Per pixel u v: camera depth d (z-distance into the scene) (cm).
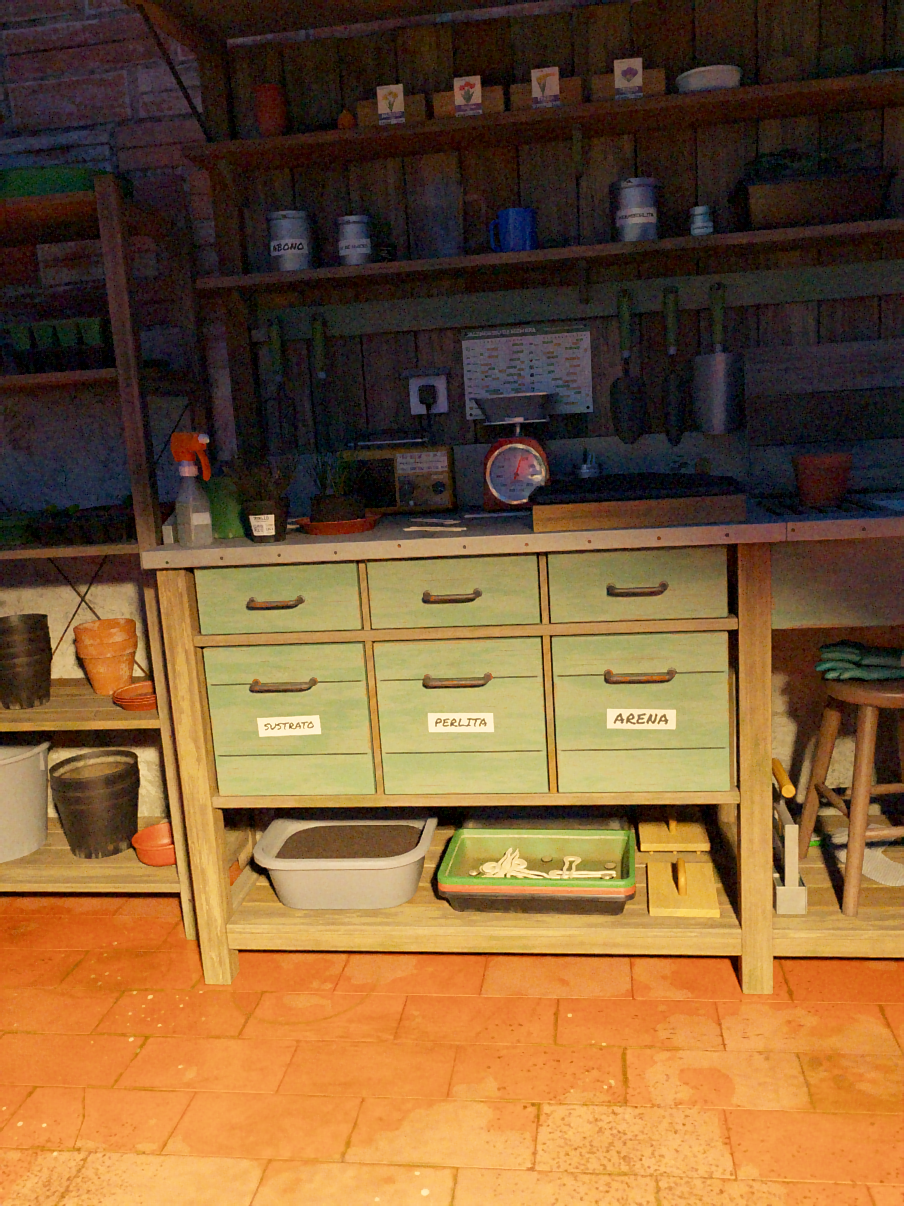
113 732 255.3
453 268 202.9
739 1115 154.9
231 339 225.0
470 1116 158.4
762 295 209.9
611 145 210.0
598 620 176.6
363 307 221.1
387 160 216.5
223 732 190.1
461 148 211.8
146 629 248.7
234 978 201.8
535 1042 175.8
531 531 175.0
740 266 211.3
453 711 183.3
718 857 213.6
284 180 220.1
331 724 186.9
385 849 210.0
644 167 210.0
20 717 218.5
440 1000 190.3
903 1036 171.2
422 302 219.3
